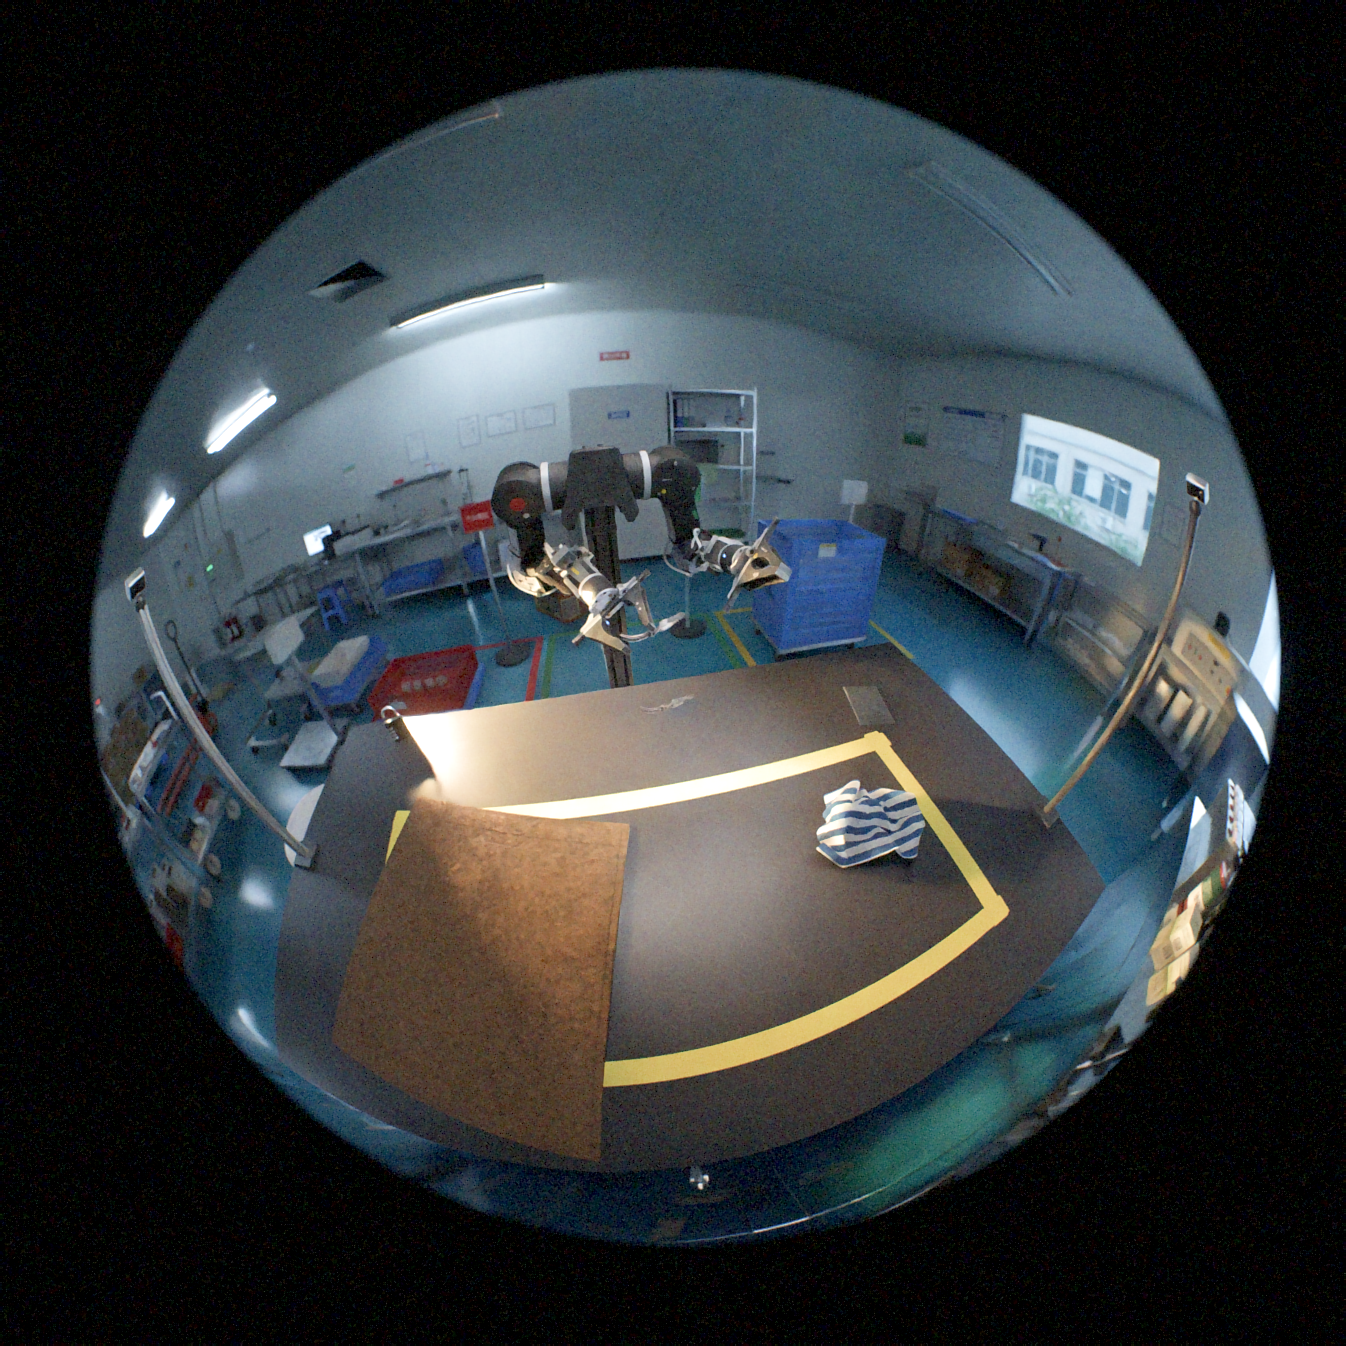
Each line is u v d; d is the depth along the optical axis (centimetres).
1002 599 257.6
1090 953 20.1
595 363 275.2
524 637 245.4
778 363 306.8
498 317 202.1
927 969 28.0
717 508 394.5
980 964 25.6
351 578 315.7
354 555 258.0
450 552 344.1
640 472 62.6
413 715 167.2
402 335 160.5
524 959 32.8
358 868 38.2
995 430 231.3
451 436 276.4
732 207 81.7
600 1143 11.6
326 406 194.2
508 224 73.0
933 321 174.2
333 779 52.6
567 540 375.4
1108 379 75.3
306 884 31.3
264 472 190.1
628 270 161.1
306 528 258.8
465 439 282.9
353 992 19.7
